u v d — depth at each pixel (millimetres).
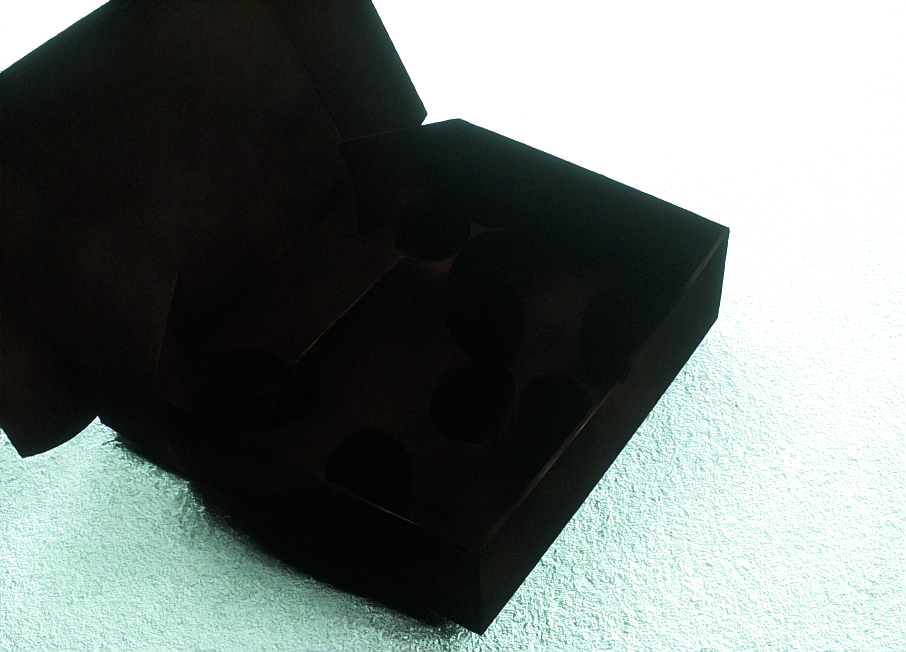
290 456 1164
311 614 1055
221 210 1314
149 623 1050
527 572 1056
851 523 1098
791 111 1559
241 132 1335
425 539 970
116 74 1227
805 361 1245
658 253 1275
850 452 1158
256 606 1062
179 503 1145
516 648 1024
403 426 1187
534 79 1623
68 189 1187
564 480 1044
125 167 1233
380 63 1424
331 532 1051
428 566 994
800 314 1294
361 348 1262
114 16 1225
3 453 1193
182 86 1283
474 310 1181
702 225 1222
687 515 1115
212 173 1307
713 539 1095
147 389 1231
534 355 1247
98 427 1215
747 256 1362
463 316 1185
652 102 1579
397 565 1022
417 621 1047
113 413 1209
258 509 1107
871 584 1049
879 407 1196
